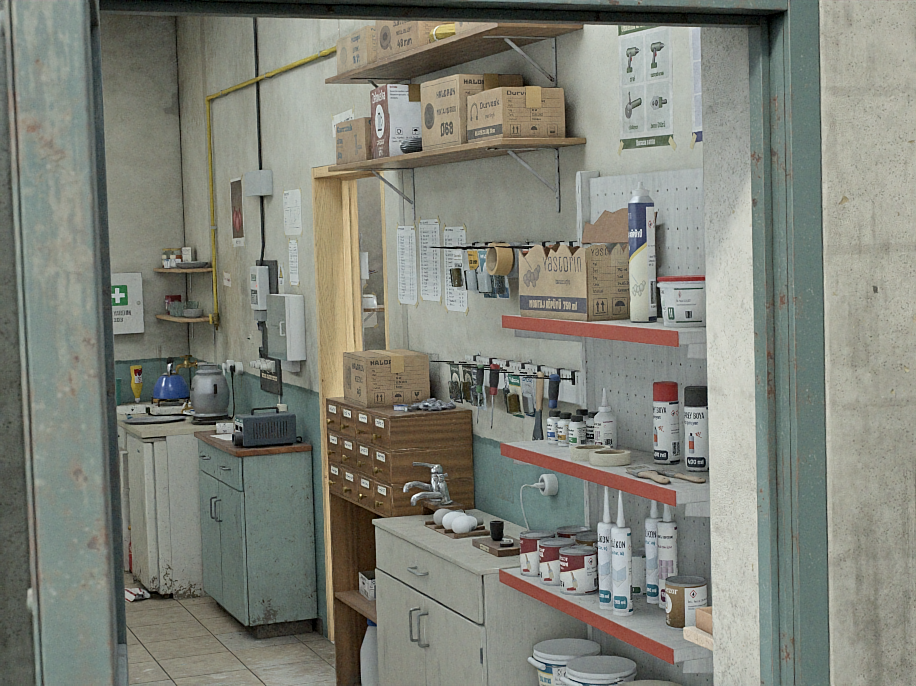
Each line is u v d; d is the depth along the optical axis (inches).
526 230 200.65
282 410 307.34
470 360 212.34
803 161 79.88
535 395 193.42
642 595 164.78
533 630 183.26
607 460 159.26
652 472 151.13
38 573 32.55
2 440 66.21
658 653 146.25
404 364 228.10
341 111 267.41
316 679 264.56
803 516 80.89
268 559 291.45
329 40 271.48
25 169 32.02
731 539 90.18
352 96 261.63
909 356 82.81
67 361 32.39
